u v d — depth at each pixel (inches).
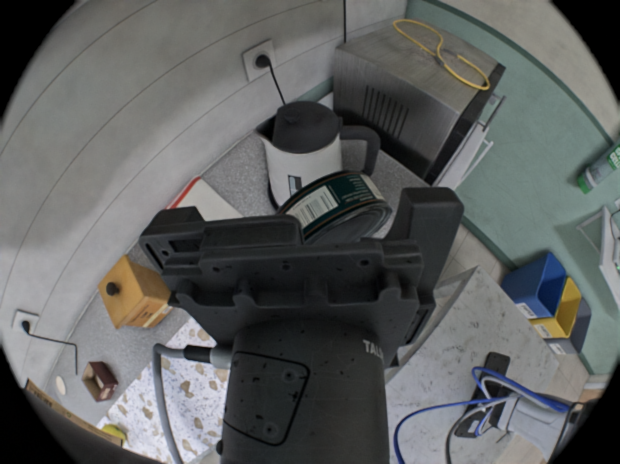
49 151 8.84
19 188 7.48
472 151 27.33
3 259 7.30
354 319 2.87
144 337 18.20
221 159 24.43
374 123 23.76
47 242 11.73
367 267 2.53
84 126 10.50
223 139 23.22
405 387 15.23
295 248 2.50
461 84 17.01
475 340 16.04
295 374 2.35
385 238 4.38
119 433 12.94
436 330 16.62
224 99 19.65
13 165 6.27
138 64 11.01
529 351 14.96
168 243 3.01
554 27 11.02
